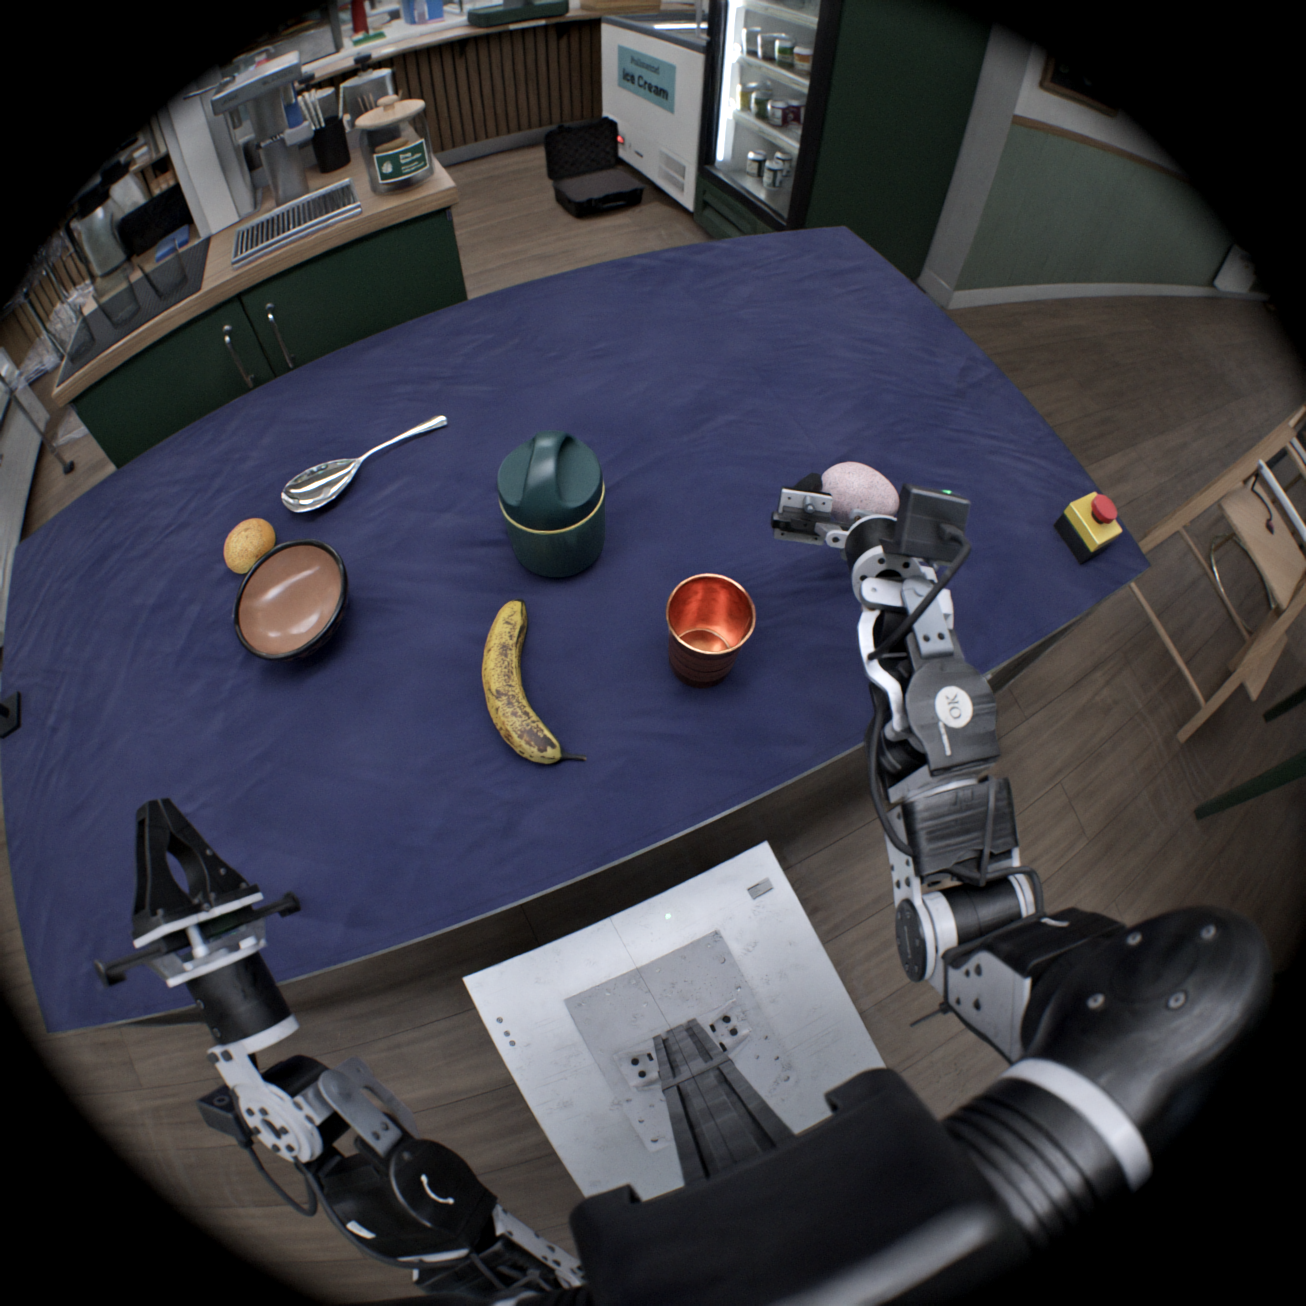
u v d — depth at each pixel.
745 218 1.887
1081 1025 0.158
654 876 1.306
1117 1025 0.144
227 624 0.702
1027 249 1.879
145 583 0.727
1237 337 2.486
